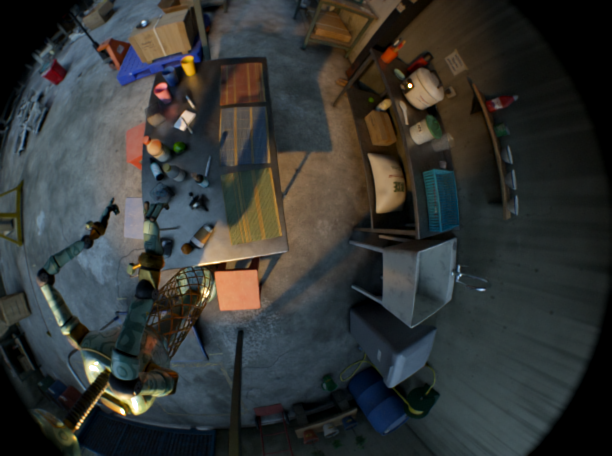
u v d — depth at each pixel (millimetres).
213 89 622
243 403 1535
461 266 904
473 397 563
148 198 602
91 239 339
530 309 362
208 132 647
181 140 618
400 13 501
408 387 1389
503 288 585
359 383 1748
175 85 560
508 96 275
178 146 576
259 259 1402
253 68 653
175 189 636
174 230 649
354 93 1245
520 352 344
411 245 1047
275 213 754
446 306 1073
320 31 1140
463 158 789
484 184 682
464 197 860
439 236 1141
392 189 1231
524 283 435
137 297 252
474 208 794
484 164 644
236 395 733
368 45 1020
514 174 436
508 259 562
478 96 421
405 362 901
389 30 721
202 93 610
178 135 610
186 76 568
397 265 1016
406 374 938
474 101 534
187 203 656
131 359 173
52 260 188
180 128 598
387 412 1161
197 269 1181
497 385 410
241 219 719
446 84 663
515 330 434
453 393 776
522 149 355
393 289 1071
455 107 692
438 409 863
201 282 1194
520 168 405
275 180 745
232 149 682
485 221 722
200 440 1158
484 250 745
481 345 673
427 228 902
